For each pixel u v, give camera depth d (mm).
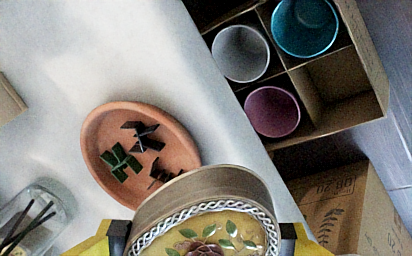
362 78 1025
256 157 365
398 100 1028
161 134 358
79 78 368
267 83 1012
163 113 338
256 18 1021
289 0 904
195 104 336
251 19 1008
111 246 202
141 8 310
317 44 922
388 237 1056
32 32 361
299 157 1221
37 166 458
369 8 946
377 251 963
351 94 1057
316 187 1161
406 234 1192
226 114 345
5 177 492
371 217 1005
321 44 910
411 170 1111
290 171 1259
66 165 438
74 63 362
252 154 361
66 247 522
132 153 383
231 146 347
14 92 405
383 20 948
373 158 1134
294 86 964
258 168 362
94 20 331
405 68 984
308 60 930
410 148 1080
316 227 1011
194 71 327
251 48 1084
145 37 321
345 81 1045
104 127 379
